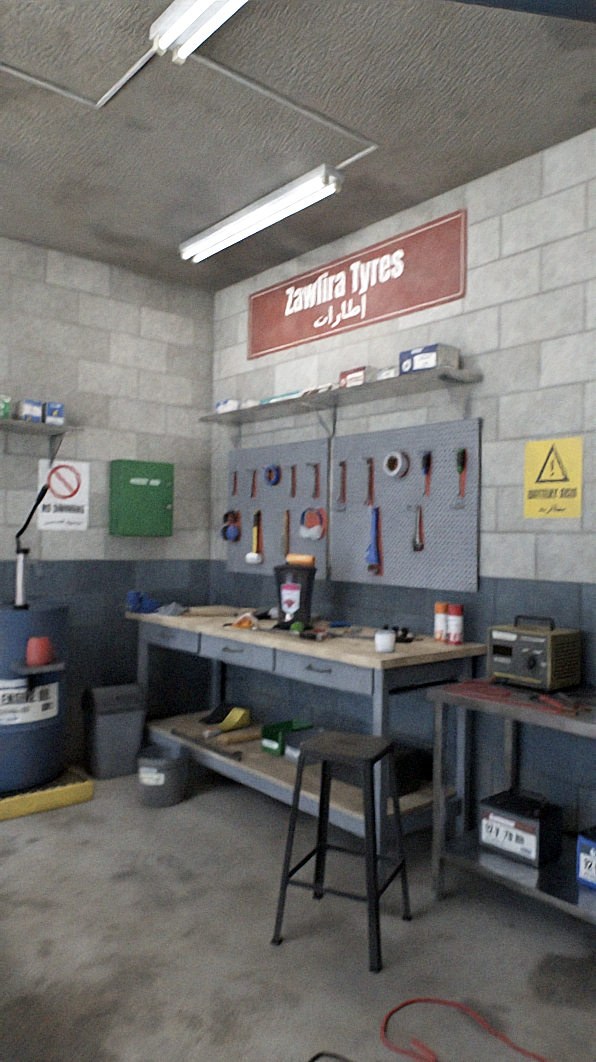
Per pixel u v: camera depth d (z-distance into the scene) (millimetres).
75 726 4390
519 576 3149
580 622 2933
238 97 2764
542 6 270
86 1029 2033
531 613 3102
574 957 2427
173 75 2638
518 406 3168
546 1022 2097
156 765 3664
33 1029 2029
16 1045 1965
